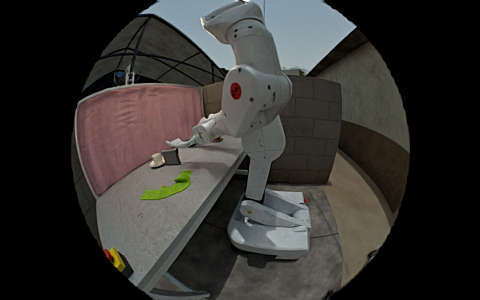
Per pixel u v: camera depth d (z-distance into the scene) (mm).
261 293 220
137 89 458
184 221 235
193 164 578
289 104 1045
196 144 967
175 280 188
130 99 424
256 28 89
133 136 520
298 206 605
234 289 275
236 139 999
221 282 336
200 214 309
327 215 755
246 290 264
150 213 233
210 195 357
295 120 1093
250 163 461
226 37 129
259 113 246
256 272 424
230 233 513
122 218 155
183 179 406
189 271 384
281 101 185
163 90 722
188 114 1120
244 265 497
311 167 1230
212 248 651
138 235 135
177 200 313
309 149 1158
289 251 367
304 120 1056
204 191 365
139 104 523
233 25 93
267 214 504
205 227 870
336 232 515
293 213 643
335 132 955
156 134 753
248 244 440
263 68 128
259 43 105
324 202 935
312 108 969
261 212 510
